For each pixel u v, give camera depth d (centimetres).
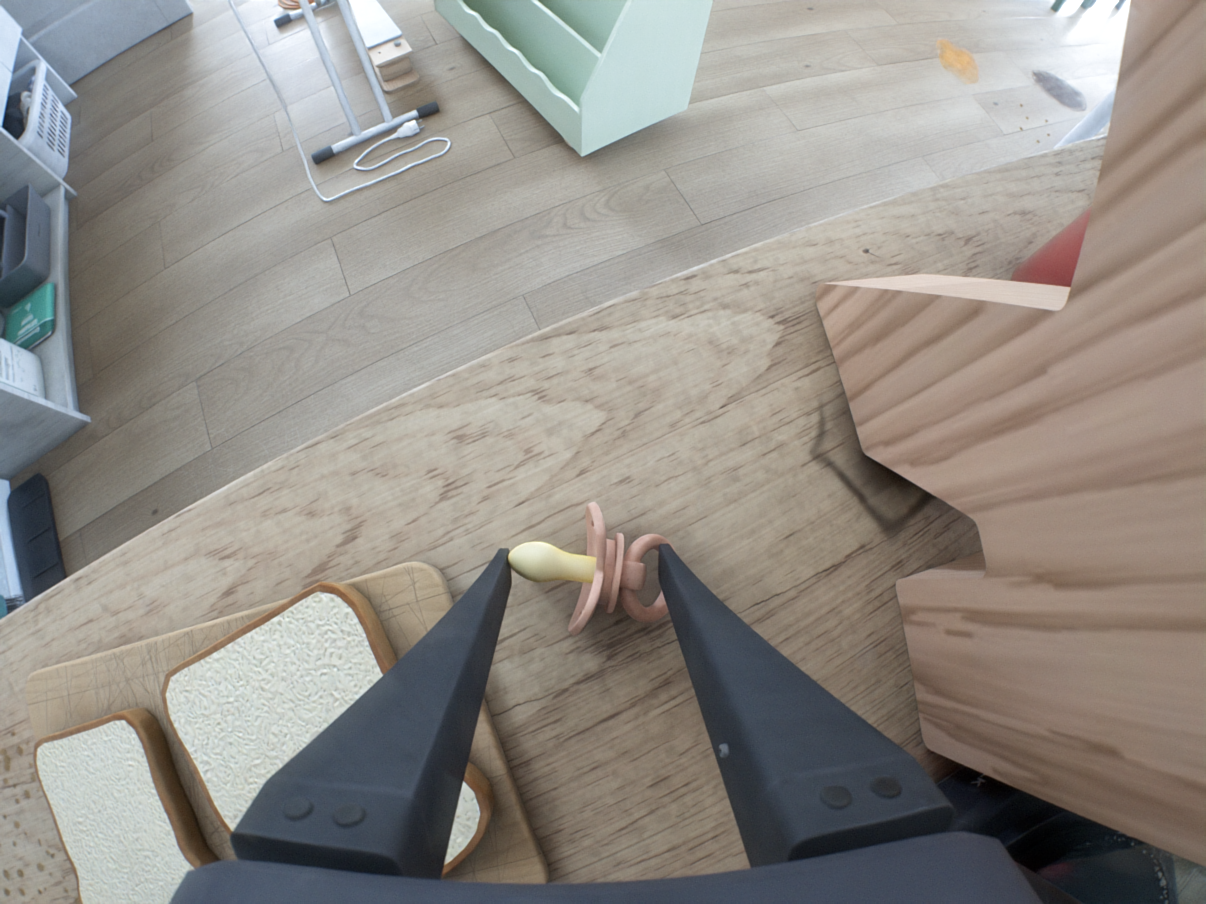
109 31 127.4
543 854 18.0
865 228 24.5
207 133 129.2
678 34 100.1
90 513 105.1
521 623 20.0
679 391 22.2
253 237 121.9
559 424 21.6
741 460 21.7
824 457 21.8
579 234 125.2
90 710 17.1
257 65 135.7
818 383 22.6
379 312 118.9
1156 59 6.3
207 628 18.3
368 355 116.7
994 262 24.7
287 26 140.0
